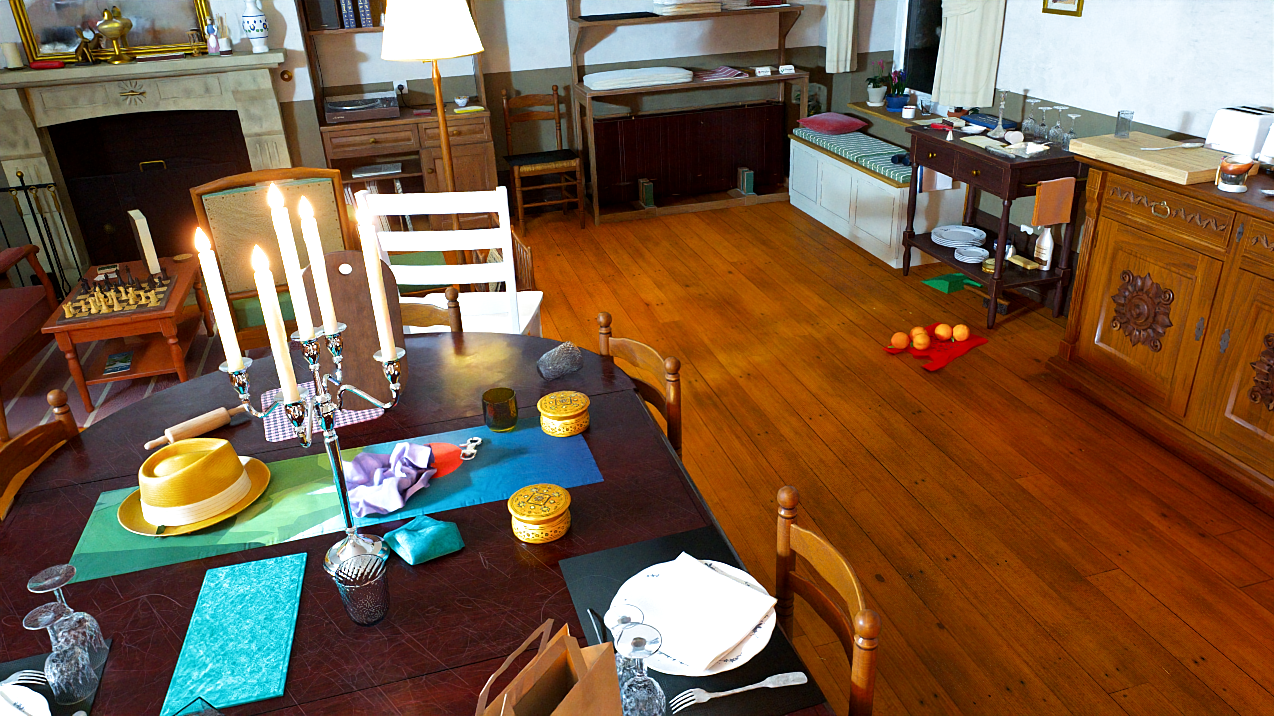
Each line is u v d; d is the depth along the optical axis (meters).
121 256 5.473
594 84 5.594
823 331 4.264
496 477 1.875
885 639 2.446
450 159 3.937
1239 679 2.270
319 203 3.633
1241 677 2.275
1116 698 2.232
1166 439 3.136
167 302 3.784
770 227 5.720
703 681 1.347
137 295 3.843
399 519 1.756
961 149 4.132
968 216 4.818
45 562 1.681
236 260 3.624
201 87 4.864
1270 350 2.731
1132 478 3.076
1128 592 2.571
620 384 2.230
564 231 5.826
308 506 1.808
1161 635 2.416
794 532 1.619
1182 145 3.110
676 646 1.381
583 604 1.511
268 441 2.051
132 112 4.822
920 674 2.329
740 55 6.176
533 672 0.943
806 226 5.707
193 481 1.748
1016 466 3.171
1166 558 2.697
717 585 1.510
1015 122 4.387
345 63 5.509
